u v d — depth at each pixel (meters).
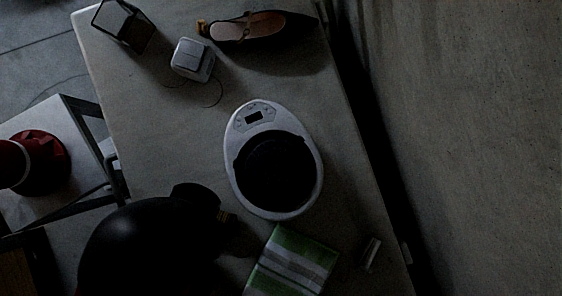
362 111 0.795
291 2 0.598
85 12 0.601
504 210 0.385
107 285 0.171
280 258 0.570
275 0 0.598
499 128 0.346
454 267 0.579
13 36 1.479
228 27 0.567
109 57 0.599
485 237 0.446
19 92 1.474
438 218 0.575
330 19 0.800
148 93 0.597
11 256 1.252
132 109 0.597
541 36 0.264
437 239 0.611
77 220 1.461
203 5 0.599
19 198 0.770
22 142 0.703
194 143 0.595
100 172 0.770
